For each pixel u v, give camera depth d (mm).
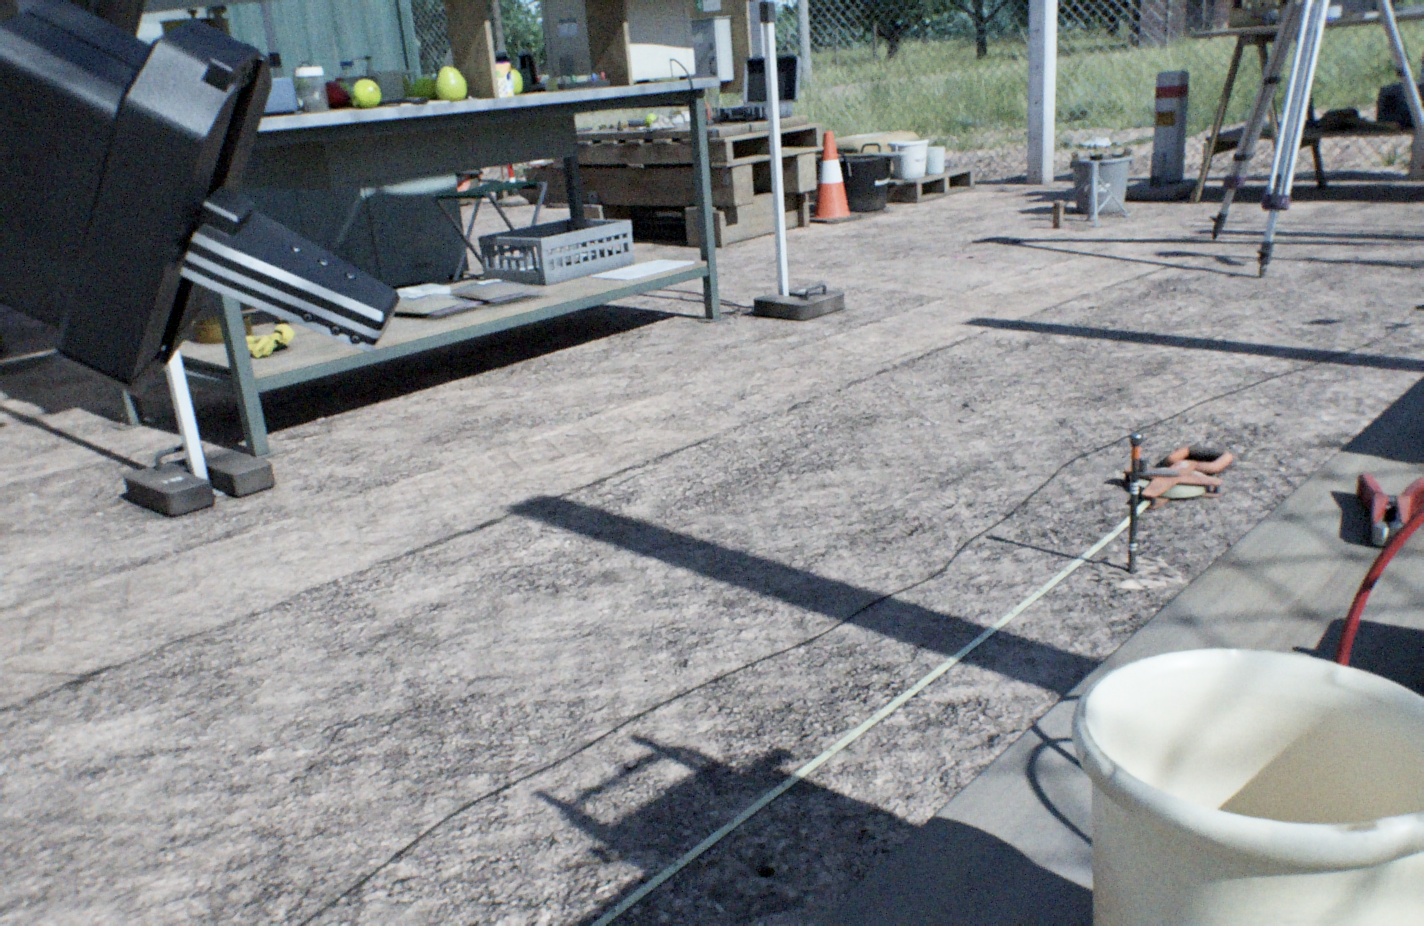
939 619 2013
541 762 1691
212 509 2838
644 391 3573
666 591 2202
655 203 6388
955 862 405
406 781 1674
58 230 381
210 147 370
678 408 3368
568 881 1442
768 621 2053
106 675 2060
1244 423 2863
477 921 1389
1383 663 508
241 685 1986
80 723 1909
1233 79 6015
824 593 2141
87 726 1898
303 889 1471
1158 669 324
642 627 2068
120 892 1497
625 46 3894
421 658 2024
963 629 1974
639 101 4027
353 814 1611
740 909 1369
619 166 6500
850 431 3043
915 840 418
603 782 1632
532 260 4151
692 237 6237
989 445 2854
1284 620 550
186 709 1924
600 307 4882
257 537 2636
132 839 1600
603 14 3913
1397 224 5198
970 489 2585
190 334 4932
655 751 1694
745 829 1509
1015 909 382
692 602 2148
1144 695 321
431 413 3509
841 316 4365
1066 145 9577
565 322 4642
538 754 1711
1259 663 323
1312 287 4183
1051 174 7590
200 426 3555
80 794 1714
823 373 3612
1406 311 3759
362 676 1980
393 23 10389
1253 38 5859
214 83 363
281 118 3068
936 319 4186
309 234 5416
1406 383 3062
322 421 3512
